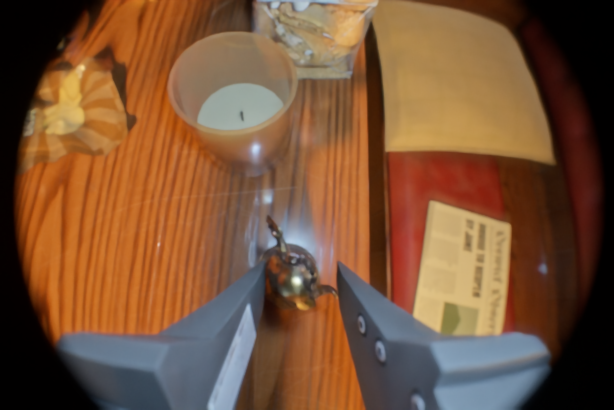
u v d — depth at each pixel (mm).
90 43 227
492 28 529
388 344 66
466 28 506
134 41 232
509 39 536
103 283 175
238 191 204
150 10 244
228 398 74
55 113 192
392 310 80
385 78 514
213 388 65
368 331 79
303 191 209
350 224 206
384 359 67
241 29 247
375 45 701
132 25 237
